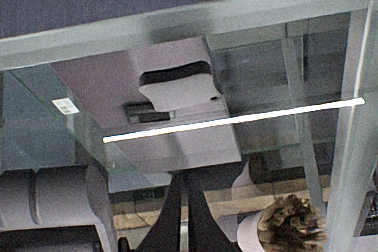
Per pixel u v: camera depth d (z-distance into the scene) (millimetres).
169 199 228
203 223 216
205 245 206
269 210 564
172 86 322
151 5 296
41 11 307
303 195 572
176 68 317
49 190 424
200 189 234
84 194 425
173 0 295
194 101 342
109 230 506
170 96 333
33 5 309
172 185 236
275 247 555
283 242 556
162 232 212
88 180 431
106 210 456
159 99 335
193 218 219
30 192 426
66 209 427
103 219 459
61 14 304
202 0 292
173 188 234
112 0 301
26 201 423
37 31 303
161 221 217
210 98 340
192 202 227
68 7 305
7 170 438
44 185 425
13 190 423
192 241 222
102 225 470
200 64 313
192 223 221
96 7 302
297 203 582
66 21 302
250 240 604
